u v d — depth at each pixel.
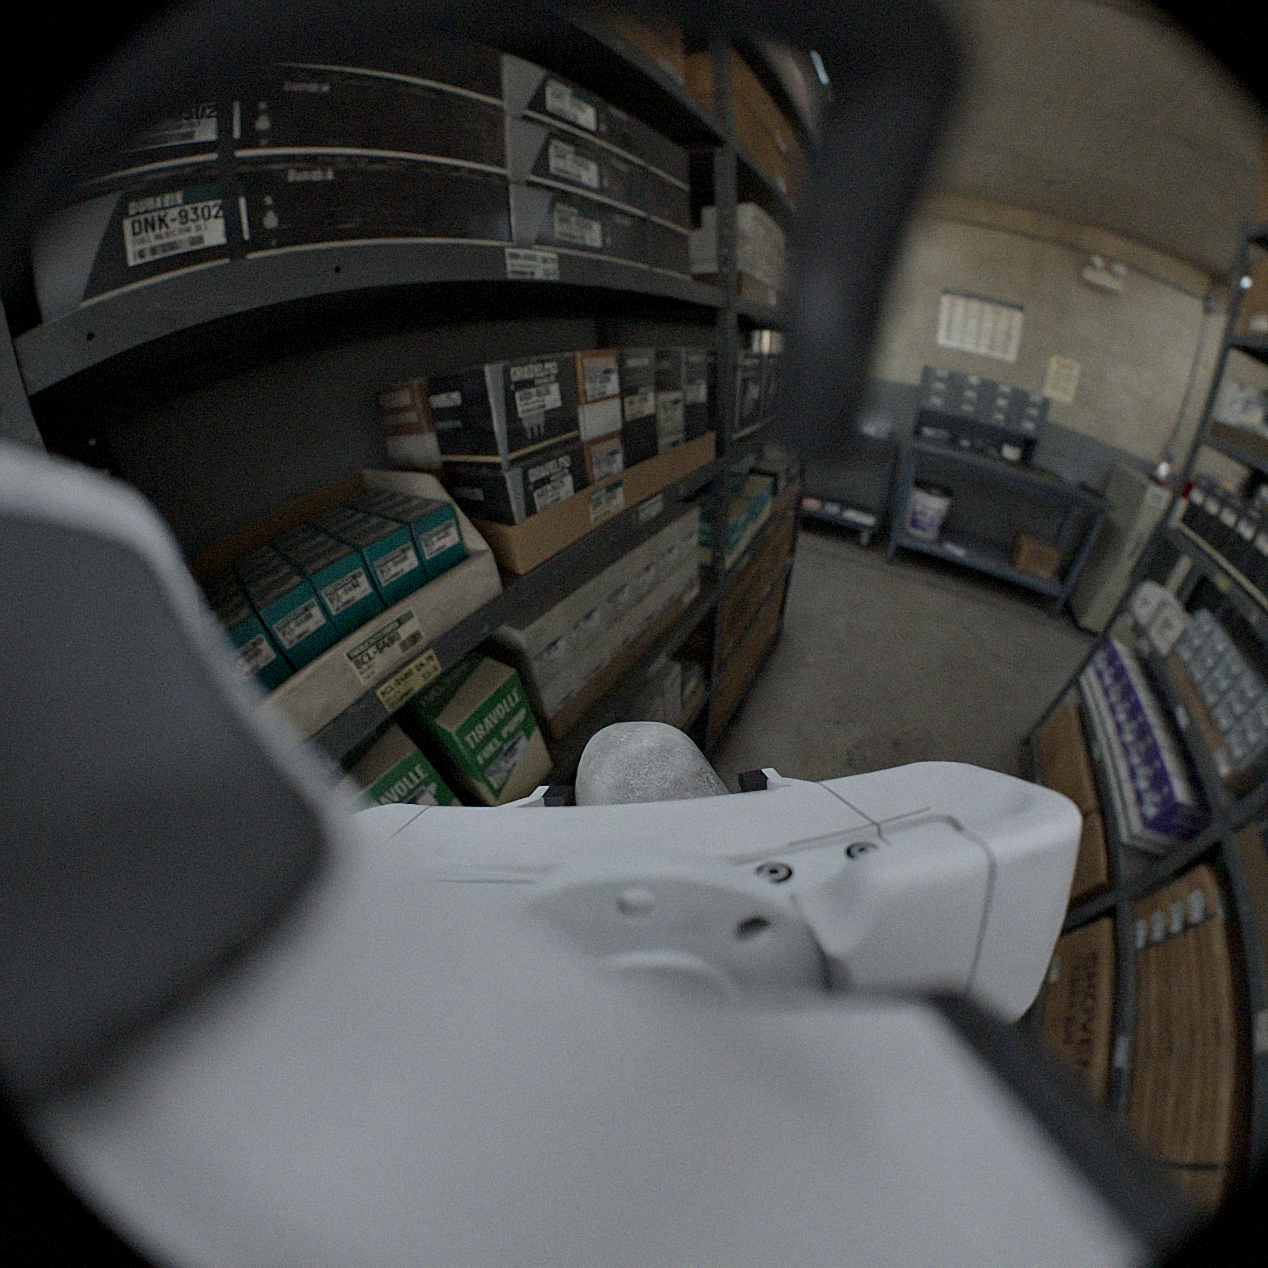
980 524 2.544
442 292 0.345
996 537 2.517
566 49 0.176
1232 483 1.086
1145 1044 0.236
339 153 0.111
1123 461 1.630
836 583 2.452
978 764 1.367
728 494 0.839
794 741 1.553
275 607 0.231
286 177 0.097
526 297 0.492
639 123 0.275
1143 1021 0.277
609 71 0.225
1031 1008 0.606
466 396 0.328
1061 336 1.490
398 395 0.376
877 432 2.358
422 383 0.361
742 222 0.582
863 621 2.140
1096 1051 0.332
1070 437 1.809
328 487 0.403
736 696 1.620
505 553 0.415
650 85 0.259
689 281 0.466
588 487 0.469
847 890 0.052
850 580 2.478
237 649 0.210
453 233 0.214
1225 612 0.588
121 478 0.188
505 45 0.152
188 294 0.087
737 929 0.057
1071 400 1.674
